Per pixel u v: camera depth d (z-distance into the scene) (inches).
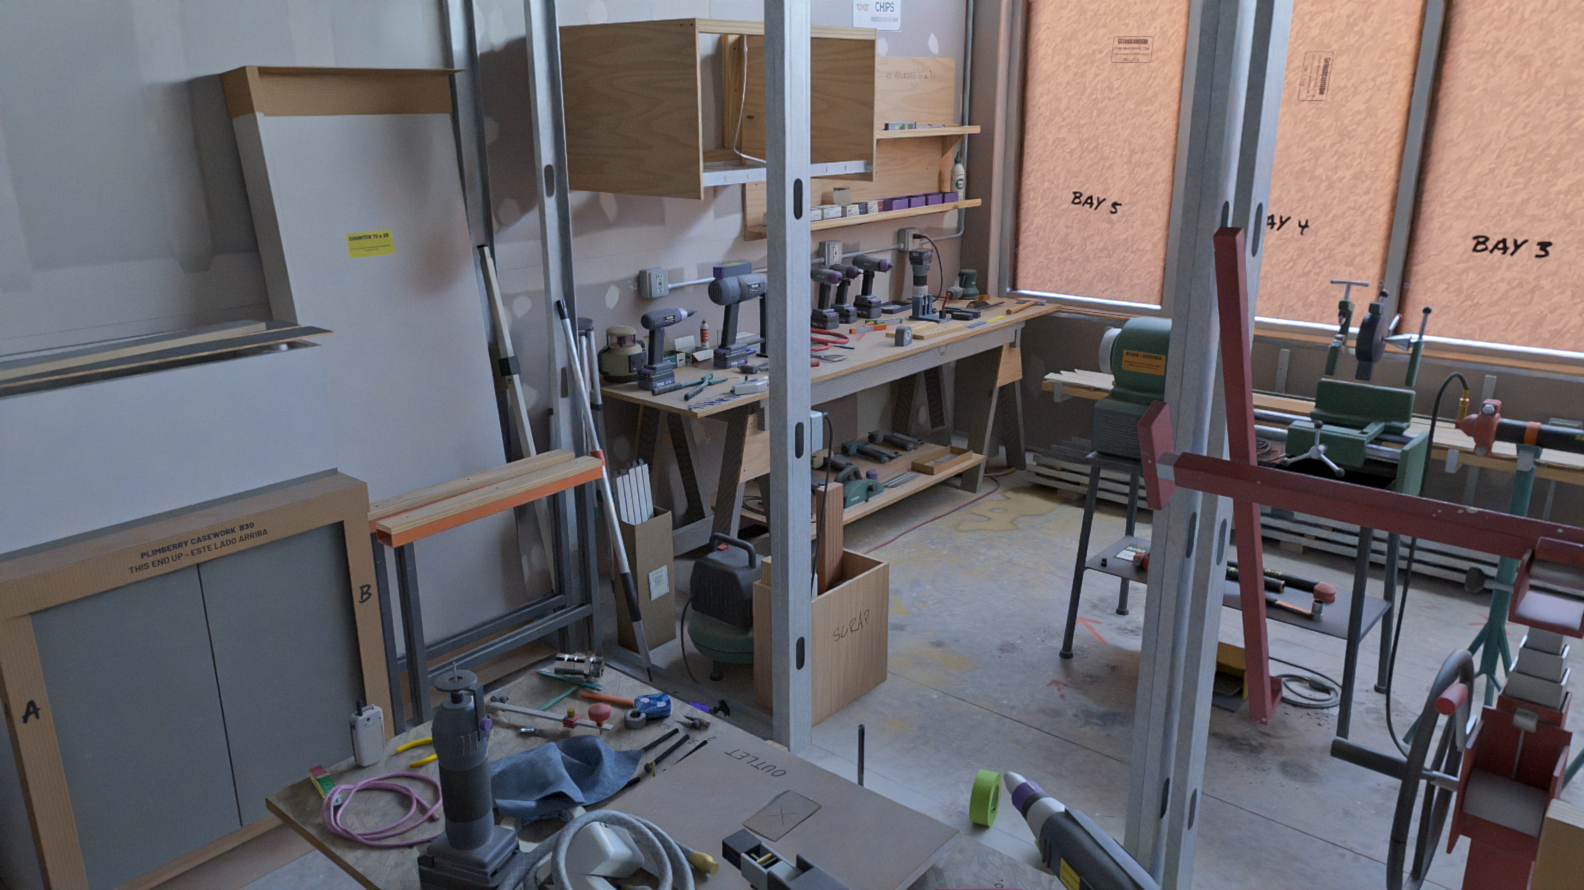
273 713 106.42
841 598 130.22
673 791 61.66
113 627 94.26
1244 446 68.75
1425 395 180.59
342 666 110.96
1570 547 57.80
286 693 107.03
